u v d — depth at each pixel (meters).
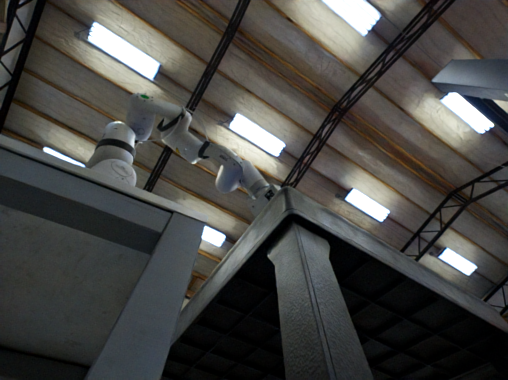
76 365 0.423
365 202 5.444
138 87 4.500
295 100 4.835
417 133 5.026
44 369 0.398
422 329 0.514
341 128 5.101
